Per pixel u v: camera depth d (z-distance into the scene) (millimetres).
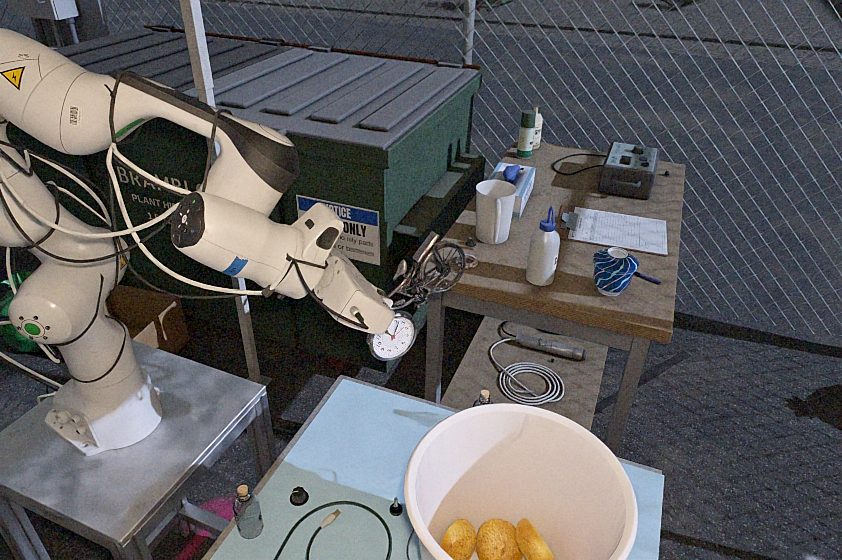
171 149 2094
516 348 2281
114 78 756
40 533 1786
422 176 2155
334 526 979
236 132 763
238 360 2441
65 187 2406
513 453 882
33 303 904
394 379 2370
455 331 2631
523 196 1874
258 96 2031
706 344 2597
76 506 1041
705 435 2167
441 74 2313
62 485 1076
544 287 1571
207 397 1264
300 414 2205
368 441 1127
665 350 2557
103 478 1090
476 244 1748
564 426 826
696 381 2402
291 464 1079
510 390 2085
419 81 2290
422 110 2006
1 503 1169
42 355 2437
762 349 2578
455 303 1641
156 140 2099
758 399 2326
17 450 1138
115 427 1130
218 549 941
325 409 1192
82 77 756
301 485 1043
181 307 2443
